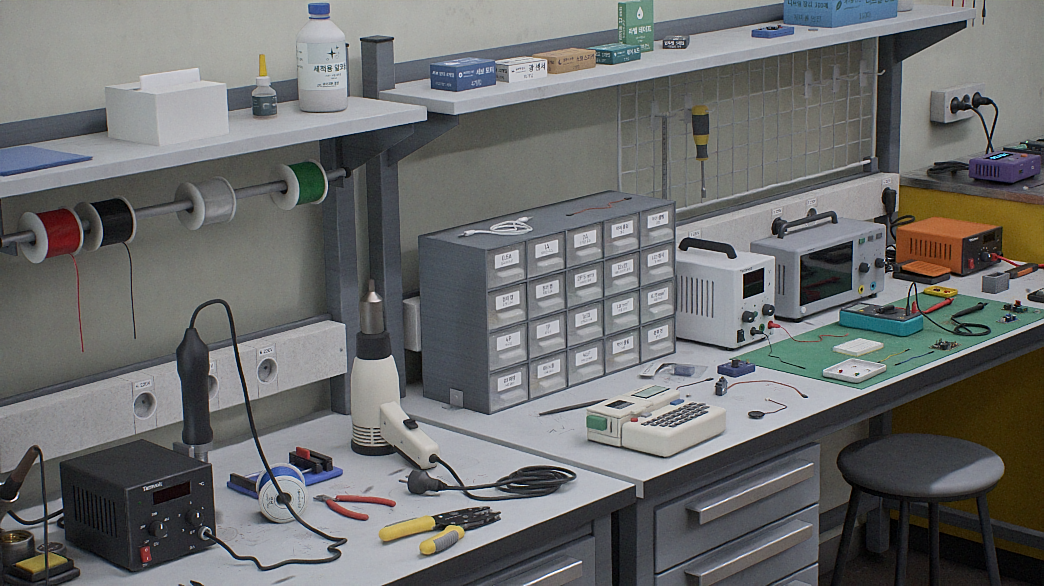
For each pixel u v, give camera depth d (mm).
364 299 3201
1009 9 4920
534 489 3035
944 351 3742
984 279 4154
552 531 2961
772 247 3946
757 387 3554
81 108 3044
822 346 3790
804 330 3907
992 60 4901
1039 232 4423
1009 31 4936
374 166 3419
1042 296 4080
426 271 3467
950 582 4646
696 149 4129
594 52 3590
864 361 3651
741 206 4193
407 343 3525
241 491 3077
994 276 4167
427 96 3313
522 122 3743
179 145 2914
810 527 3439
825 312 4032
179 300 3234
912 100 4677
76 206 2893
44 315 3054
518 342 3452
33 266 3027
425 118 3215
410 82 3466
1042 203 4397
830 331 3889
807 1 4091
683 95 3985
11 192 2689
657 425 3215
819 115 4421
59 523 2955
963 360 3730
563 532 3037
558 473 3113
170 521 2798
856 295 4075
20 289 3017
